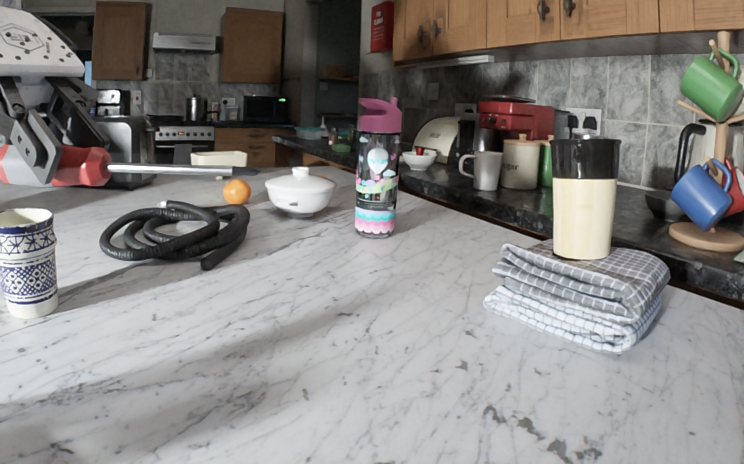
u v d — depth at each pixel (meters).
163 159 3.509
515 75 1.517
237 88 4.308
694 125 0.687
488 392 0.274
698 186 0.495
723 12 0.574
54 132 0.877
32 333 0.295
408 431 0.236
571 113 1.271
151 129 0.945
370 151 0.646
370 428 0.240
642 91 1.023
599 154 0.368
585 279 0.328
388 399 0.272
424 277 0.510
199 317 0.380
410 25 1.681
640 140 1.037
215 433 0.224
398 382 0.293
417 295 0.456
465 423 0.241
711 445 0.161
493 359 0.320
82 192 0.859
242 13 3.935
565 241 0.393
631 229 0.620
